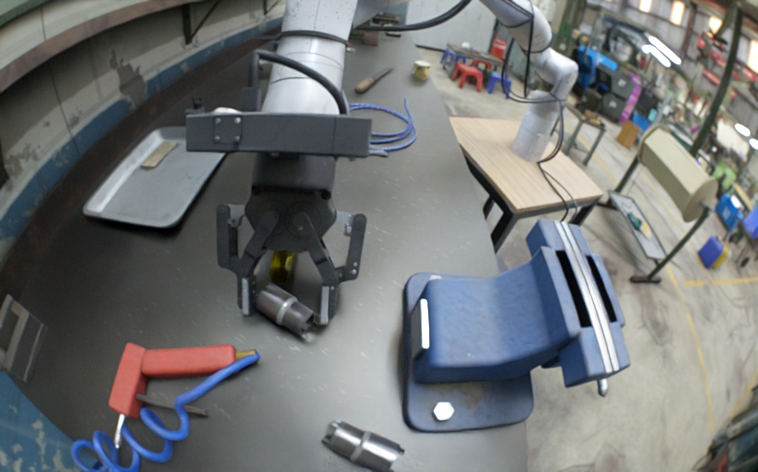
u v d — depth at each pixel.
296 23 0.212
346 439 0.177
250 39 0.919
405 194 0.419
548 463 0.746
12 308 0.148
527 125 0.701
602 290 0.174
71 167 0.312
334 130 0.167
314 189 0.232
